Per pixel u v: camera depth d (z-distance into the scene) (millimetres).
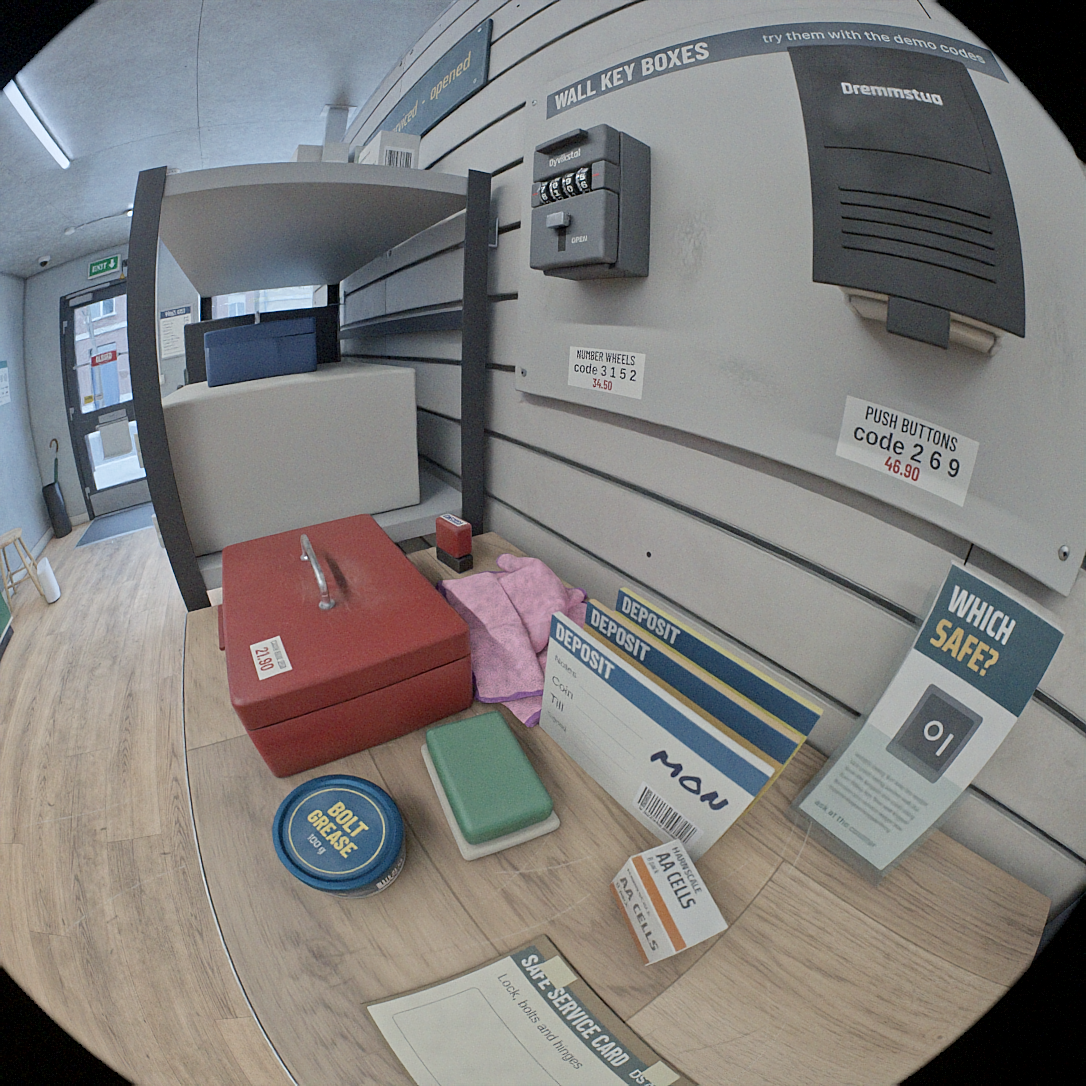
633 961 145
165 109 628
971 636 135
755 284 241
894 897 124
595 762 259
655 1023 102
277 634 275
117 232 1600
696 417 319
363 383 510
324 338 841
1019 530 121
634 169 259
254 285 899
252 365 525
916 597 205
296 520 524
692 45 165
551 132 333
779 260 219
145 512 2742
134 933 366
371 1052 80
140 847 629
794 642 300
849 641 256
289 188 329
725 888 182
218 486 443
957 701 136
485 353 583
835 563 260
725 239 246
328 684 246
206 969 389
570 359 421
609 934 164
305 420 484
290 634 277
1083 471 69
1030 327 82
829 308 203
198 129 914
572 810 251
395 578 356
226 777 237
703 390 307
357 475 555
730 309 265
